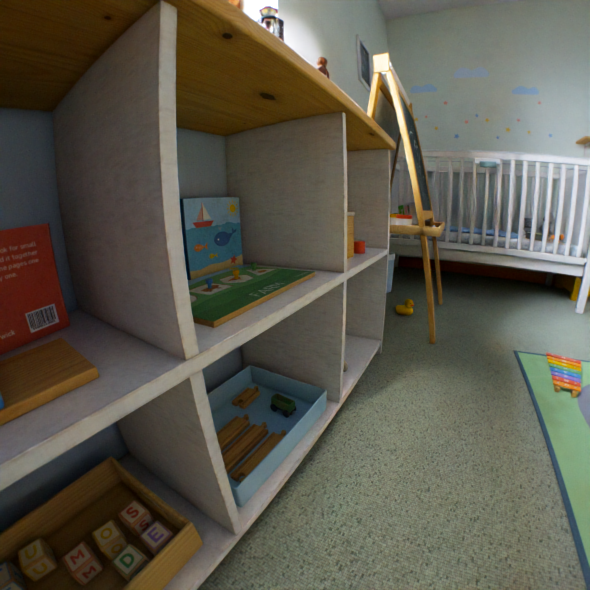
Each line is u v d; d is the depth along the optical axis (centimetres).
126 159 23.0
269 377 75.4
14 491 30.9
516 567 29.9
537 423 60.3
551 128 158.3
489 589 28.0
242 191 66.9
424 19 175.3
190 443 32.1
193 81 32.7
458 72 179.9
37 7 12.9
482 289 182.5
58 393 19.1
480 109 182.3
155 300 26.1
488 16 150.5
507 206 195.9
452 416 69.1
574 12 118.5
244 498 42.3
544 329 114.6
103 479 40.7
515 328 118.6
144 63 18.7
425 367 94.3
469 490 46.5
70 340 30.0
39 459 14.1
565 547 30.3
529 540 33.4
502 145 183.1
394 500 47.4
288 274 55.7
